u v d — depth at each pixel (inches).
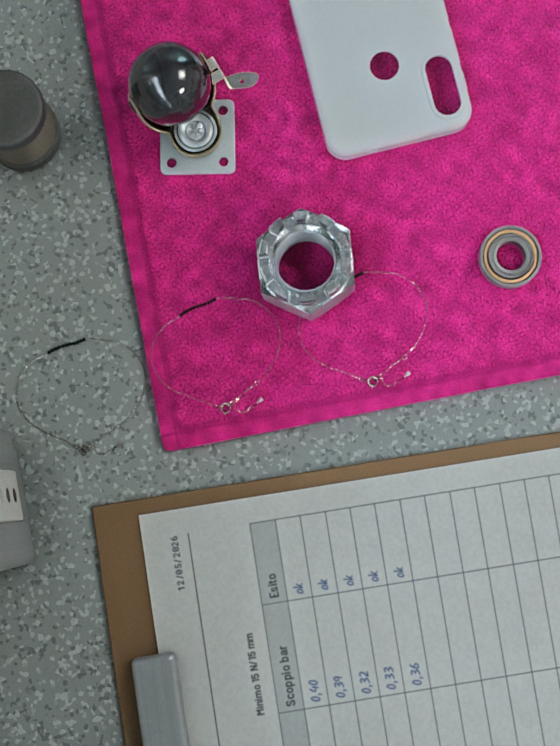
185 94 22.48
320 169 24.31
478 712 23.31
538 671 23.38
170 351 23.97
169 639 23.45
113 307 24.23
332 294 22.85
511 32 24.57
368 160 24.33
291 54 24.54
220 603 23.51
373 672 23.38
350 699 23.33
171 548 23.61
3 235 24.37
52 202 24.43
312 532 23.64
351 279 23.12
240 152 24.35
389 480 23.73
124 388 24.07
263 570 23.57
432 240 24.17
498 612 23.48
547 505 23.67
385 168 24.31
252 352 23.97
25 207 24.42
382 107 23.99
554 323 24.01
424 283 24.09
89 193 24.45
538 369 23.92
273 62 24.52
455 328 24.00
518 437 23.96
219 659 23.41
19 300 24.25
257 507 23.68
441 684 23.36
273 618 23.48
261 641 23.44
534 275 23.80
